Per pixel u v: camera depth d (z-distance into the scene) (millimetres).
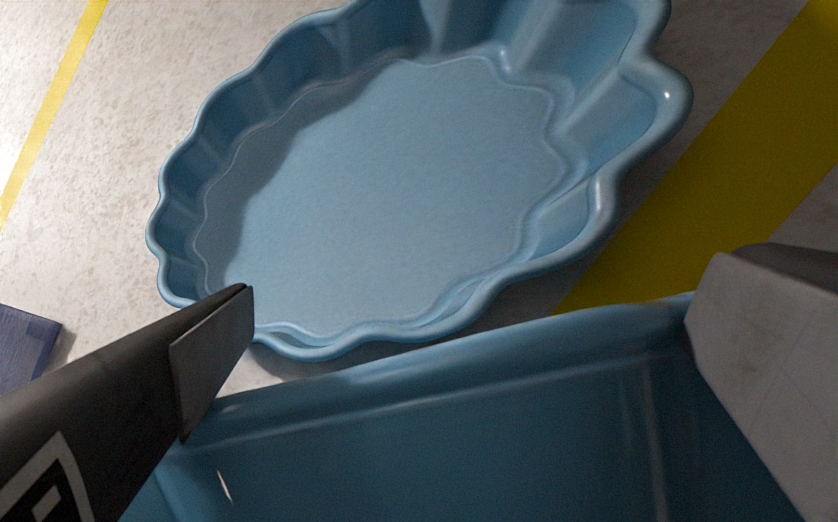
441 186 233
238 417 79
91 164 438
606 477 62
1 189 546
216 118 310
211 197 330
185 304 288
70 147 465
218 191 326
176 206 321
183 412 71
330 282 263
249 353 296
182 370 69
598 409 61
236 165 320
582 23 190
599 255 194
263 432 80
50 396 54
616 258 191
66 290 432
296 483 80
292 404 77
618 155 168
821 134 162
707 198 177
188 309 82
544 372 62
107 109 435
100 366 61
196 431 84
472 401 67
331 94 281
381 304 243
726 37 180
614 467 62
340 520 79
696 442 67
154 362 65
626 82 173
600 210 168
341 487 79
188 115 364
